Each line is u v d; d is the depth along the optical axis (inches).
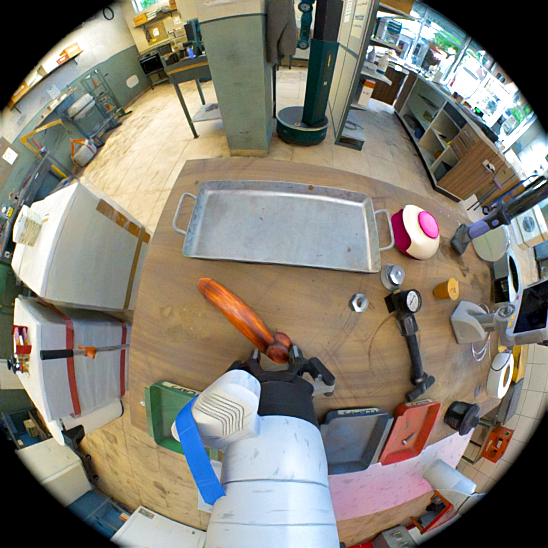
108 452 29.93
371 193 13.84
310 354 10.94
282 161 14.81
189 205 13.91
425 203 13.68
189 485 29.40
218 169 14.81
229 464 2.55
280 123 51.48
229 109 38.24
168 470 31.00
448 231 12.88
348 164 56.28
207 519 22.73
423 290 11.60
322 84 33.65
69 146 55.20
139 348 11.14
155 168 59.35
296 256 12.43
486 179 30.90
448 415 7.79
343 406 9.85
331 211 13.25
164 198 54.66
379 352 10.69
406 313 10.03
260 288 12.09
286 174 14.38
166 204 14.10
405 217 10.54
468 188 41.24
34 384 8.86
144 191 56.37
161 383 9.78
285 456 2.55
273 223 13.08
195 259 12.71
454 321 10.16
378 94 63.40
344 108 41.78
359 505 7.20
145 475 28.79
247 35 15.90
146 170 59.59
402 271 11.10
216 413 3.14
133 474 27.99
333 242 12.61
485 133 18.06
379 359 10.56
